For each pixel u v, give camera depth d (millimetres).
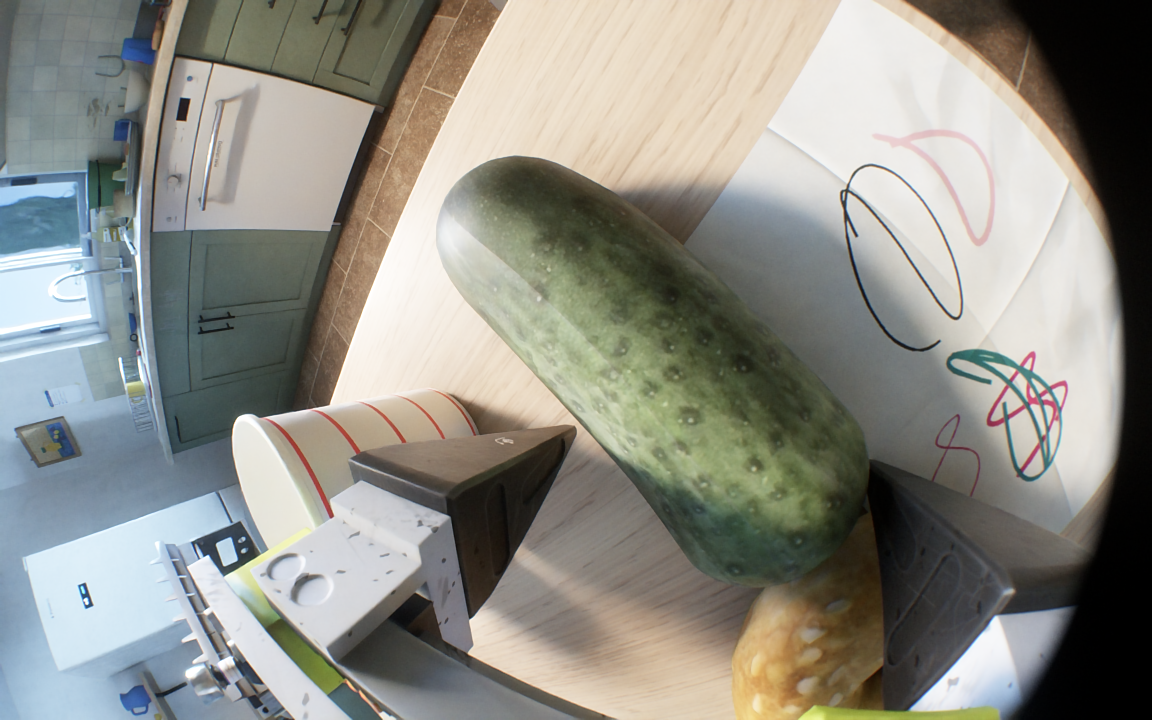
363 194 1495
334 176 1327
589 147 106
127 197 941
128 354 1688
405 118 1256
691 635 109
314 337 1991
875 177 53
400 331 182
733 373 58
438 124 1166
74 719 767
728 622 99
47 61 557
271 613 52
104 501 1779
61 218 1019
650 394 64
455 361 163
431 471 63
